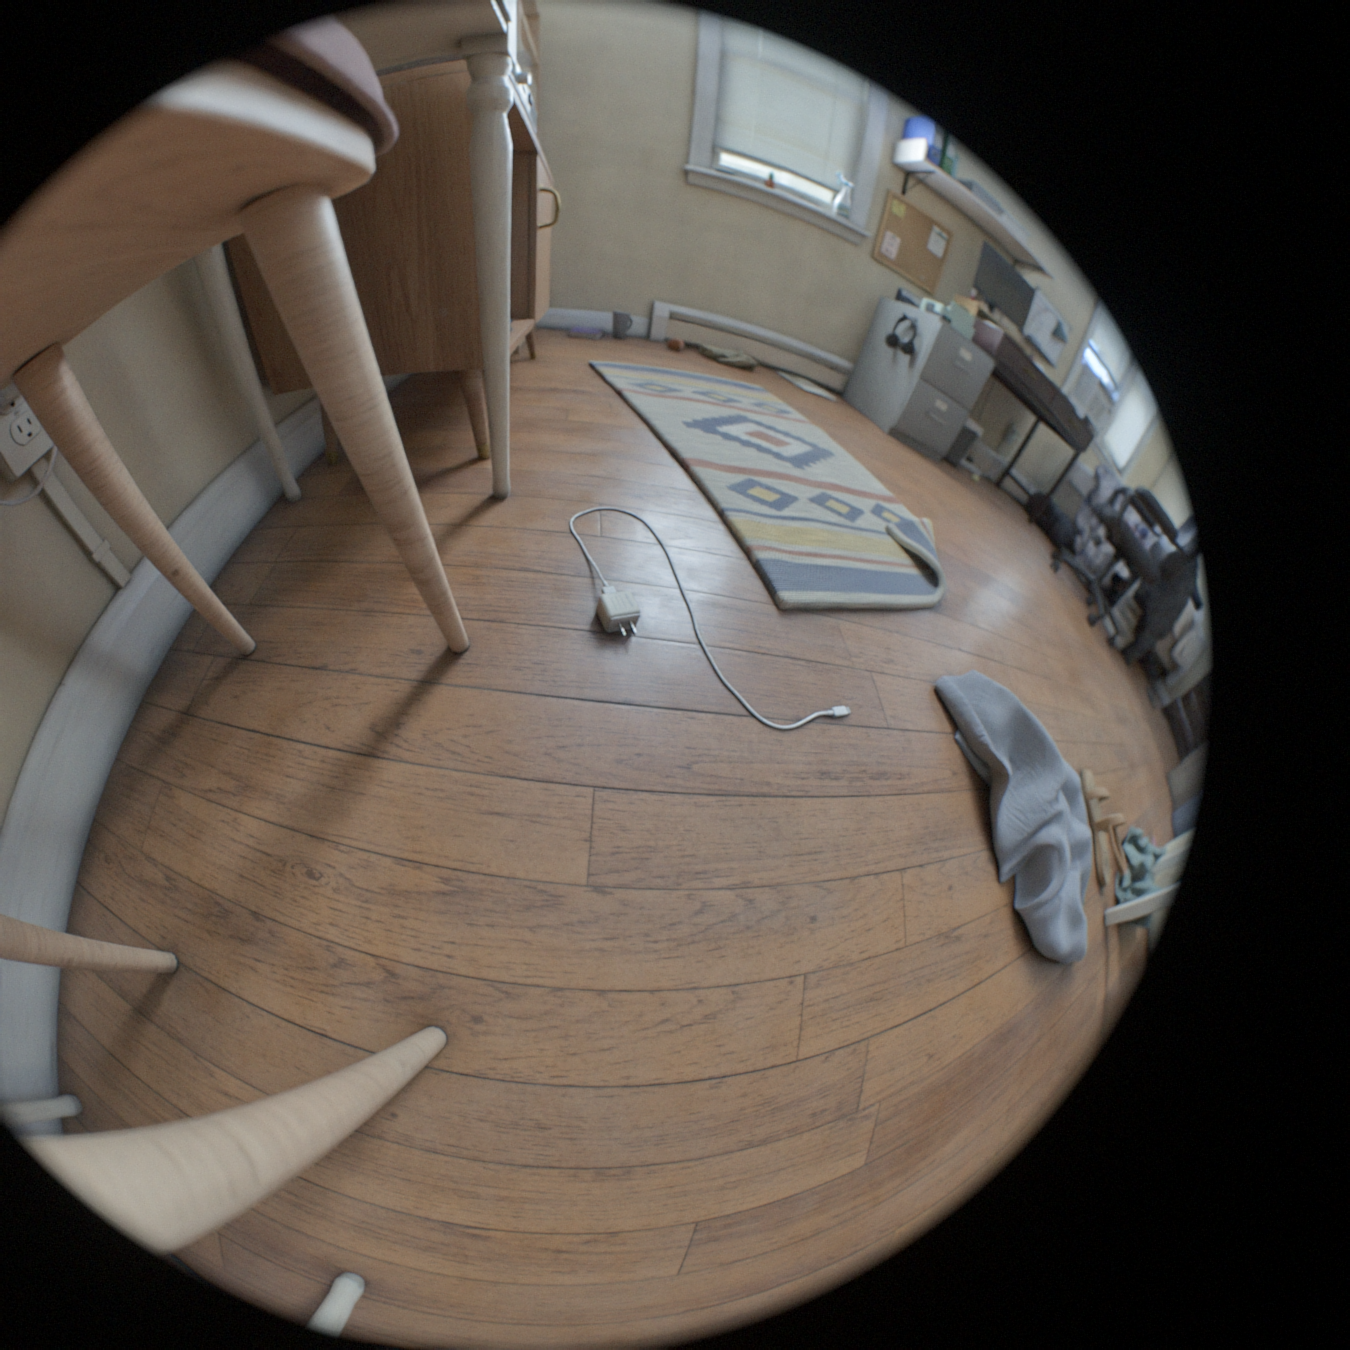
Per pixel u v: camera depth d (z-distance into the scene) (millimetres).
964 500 815
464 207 242
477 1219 106
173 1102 120
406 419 727
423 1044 170
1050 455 795
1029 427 791
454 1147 150
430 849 284
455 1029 209
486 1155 147
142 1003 171
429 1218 103
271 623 410
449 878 273
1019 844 199
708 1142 141
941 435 915
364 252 286
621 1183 126
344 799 304
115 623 303
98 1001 154
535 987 228
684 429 699
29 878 157
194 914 233
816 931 233
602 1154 146
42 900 165
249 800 297
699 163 593
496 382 380
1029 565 649
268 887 257
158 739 323
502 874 275
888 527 545
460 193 226
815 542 500
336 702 354
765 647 392
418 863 278
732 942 238
